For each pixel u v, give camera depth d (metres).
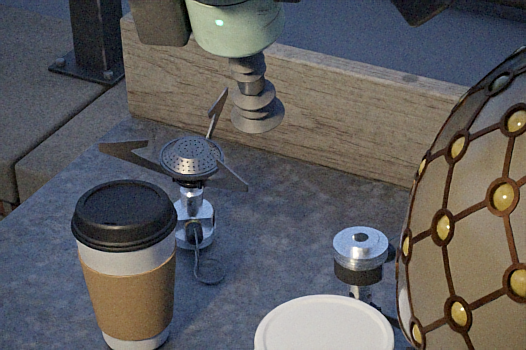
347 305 0.732
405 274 0.605
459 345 0.571
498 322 0.551
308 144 1.072
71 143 1.308
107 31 1.398
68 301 0.945
